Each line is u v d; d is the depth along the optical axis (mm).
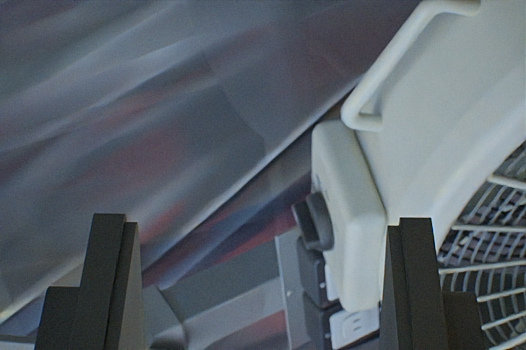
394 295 219
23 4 2889
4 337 1222
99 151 3237
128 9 3031
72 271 1388
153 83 3193
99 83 3116
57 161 3192
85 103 3131
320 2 1903
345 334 1419
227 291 1380
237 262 1405
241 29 1692
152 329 1347
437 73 939
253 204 3600
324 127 1029
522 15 895
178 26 3128
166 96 2606
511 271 2428
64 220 3313
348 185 998
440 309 214
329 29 2725
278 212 2200
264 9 1606
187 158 3388
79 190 3279
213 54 1833
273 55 1630
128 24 3056
